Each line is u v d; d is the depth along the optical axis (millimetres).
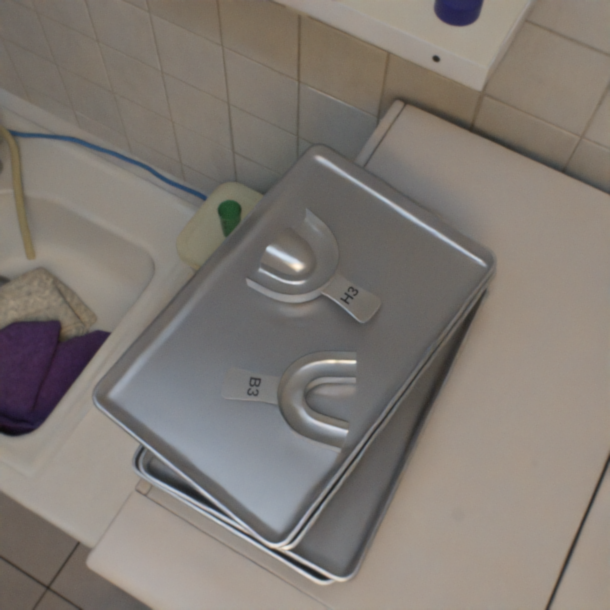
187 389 608
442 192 766
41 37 1191
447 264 639
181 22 980
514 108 809
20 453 1115
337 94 937
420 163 780
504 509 634
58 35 1161
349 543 600
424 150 787
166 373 614
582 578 609
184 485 616
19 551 1896
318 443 573
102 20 1068
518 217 755
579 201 764
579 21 685
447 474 646
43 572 1876
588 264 734
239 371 599
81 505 1097
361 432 591
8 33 1235
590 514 631
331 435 589
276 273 636
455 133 797
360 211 660
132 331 1197
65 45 1174
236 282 640
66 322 1354
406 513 631
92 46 1136
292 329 623
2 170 1322
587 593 605
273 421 597
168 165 1319
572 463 652
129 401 607
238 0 892
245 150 1151
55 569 1880
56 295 1366
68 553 1896
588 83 734
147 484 637
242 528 588
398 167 777
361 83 899
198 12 947
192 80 1074
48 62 1244
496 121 836
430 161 781
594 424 667
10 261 1432
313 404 600
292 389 604
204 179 1293
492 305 714
